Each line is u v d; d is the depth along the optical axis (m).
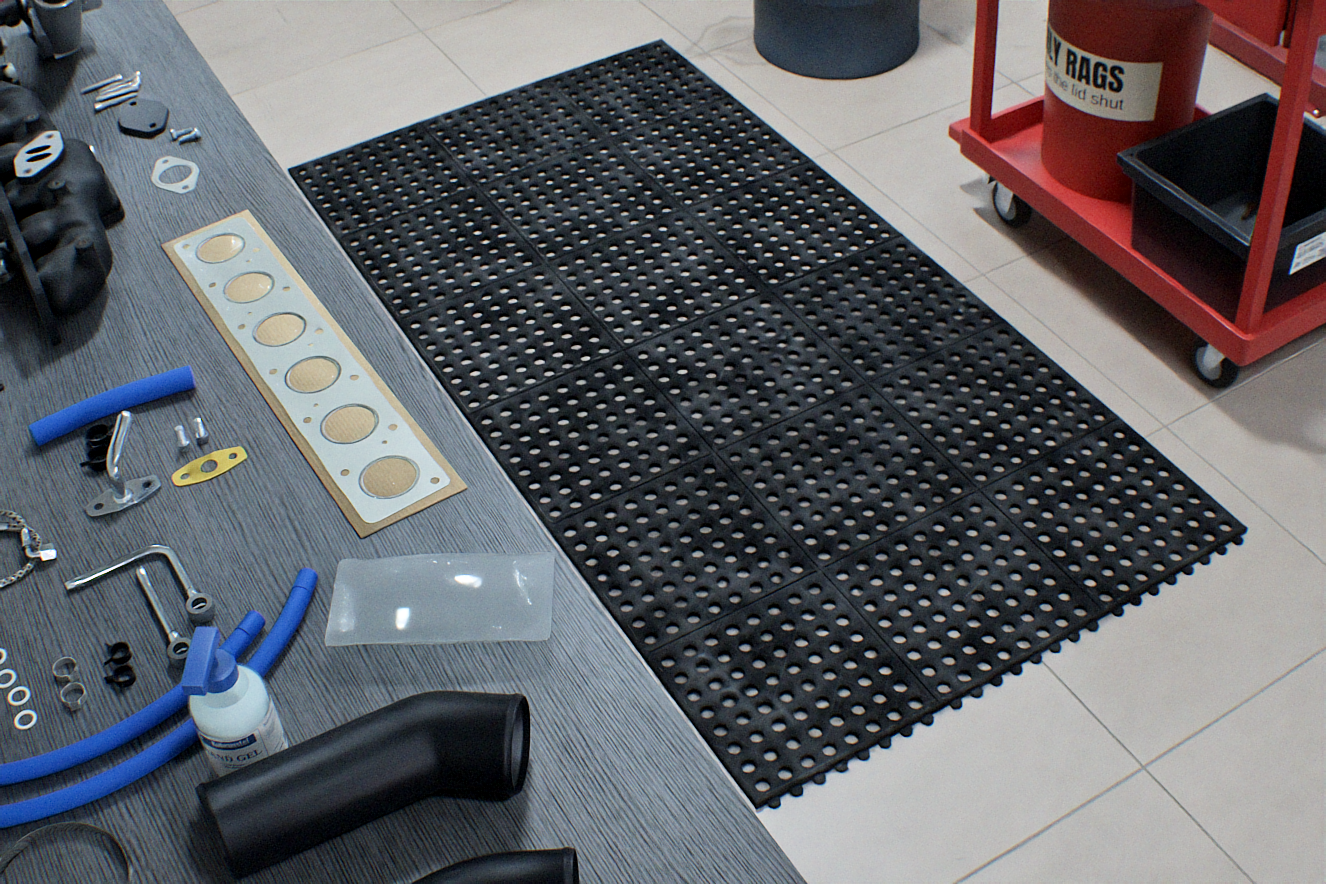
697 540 2.478
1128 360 2.732
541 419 2.713
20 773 1.252
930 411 2.656
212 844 1.209
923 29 3.636
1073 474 2.520
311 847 1.203
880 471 2.560
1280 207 2.324
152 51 2.187
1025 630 2.290
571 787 1.231
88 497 1.516
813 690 2.243
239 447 1.552
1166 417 2.618
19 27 2.289
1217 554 2.381
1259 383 2.661
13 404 1.630
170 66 2.148
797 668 2.291
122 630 1.384
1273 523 2.418
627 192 3.198
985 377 2.717
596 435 2.677
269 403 1.596
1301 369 2.679
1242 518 2.432
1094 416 2.633
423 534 1.449
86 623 1.393
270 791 1.155
